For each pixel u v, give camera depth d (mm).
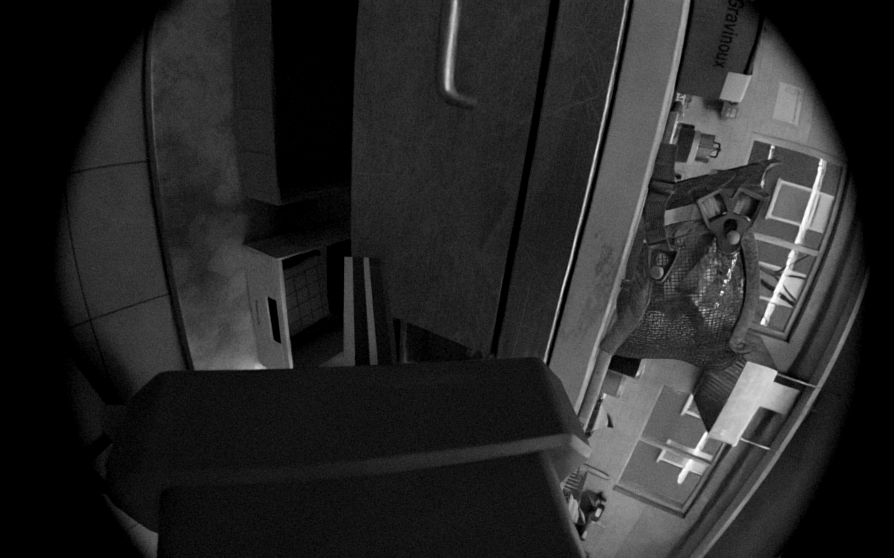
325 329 1001
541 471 77
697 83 310
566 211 220
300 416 71
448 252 274
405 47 240
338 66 775
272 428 68
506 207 241
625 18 174
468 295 277
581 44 187
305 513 61
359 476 68
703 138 2423
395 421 75
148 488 57
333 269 932
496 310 270
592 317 234
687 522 3772
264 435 66
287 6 621
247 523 57
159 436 61
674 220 3019
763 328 2964
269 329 762
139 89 594
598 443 4042
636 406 3690
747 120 2521
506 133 226
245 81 578
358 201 303
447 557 61
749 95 2456
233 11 536
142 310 732
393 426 74
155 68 472
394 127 264
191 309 653
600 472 4144
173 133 535
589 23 181
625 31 178
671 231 250
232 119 616
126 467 57
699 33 261
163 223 569
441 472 72
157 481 56
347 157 888
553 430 82
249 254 710
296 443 67
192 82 532
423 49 234
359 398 77
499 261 256
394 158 272
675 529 3873
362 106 272
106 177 595
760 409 3079
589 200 216
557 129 208
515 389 88
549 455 82
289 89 691
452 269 277
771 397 2766
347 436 70
